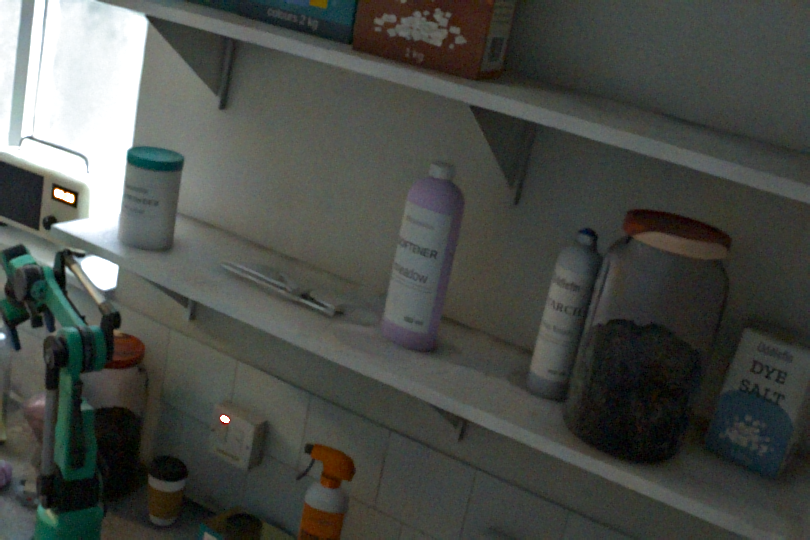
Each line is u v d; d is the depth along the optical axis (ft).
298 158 5.254
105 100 6.587
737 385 3.976
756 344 3.922
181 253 5.092
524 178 4.653
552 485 4.836
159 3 4.564
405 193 4.975
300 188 5.279
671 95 4.257
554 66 4.493
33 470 5.923
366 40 4.200
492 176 4.731
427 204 4.322
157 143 5.718
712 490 3.766
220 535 5.392
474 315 4.896
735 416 3.998
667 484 3.748
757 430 3.949
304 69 5.148
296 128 5.230
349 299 4.942
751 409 3.954
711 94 4.173
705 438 4.197
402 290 4.458
